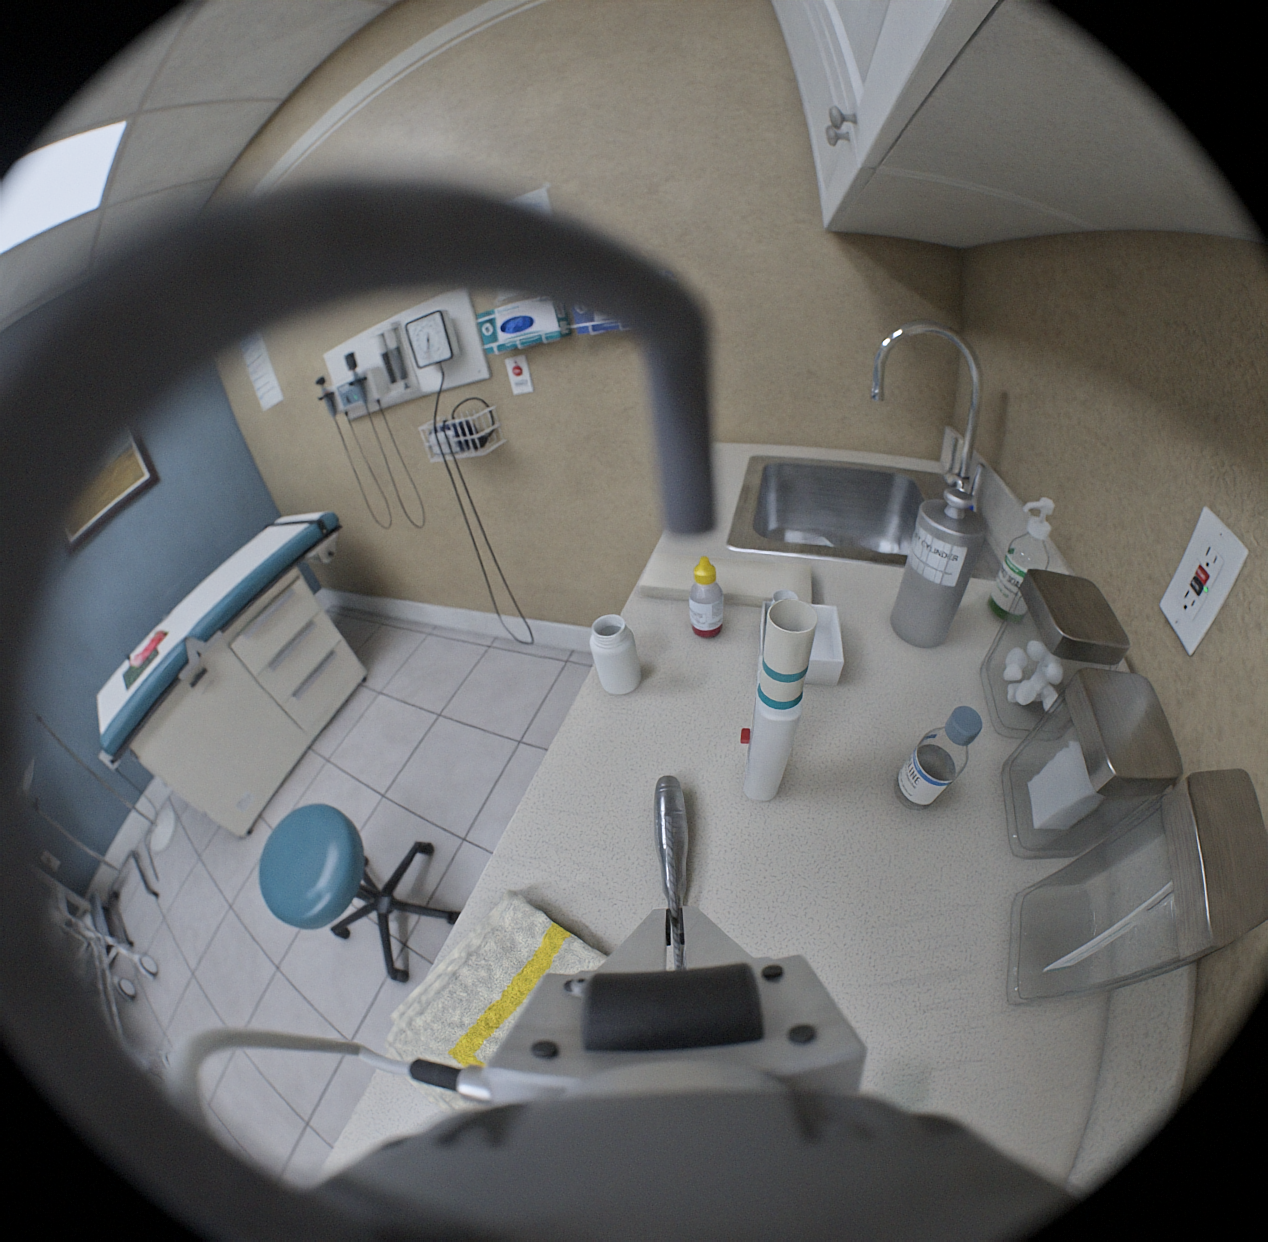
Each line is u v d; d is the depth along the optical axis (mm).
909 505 792
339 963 879
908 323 467
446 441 1201
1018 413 450
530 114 535
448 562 1806
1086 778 188
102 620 1092
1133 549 218
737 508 748
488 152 631
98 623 1068
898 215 375
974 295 496
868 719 384
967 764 312
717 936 134
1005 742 312
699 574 460
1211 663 100
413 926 1003
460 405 1238
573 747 428
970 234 355
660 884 306
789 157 494
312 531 1522
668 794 339
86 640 996
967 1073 105
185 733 1033
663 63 378
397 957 917
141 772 1268
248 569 1345
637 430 1112
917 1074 125
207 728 1130
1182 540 140
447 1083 53
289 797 1412
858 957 220
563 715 1598
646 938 141
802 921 256
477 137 596
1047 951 148
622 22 288
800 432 949
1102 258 131
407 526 1746
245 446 1801
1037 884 197
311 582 2444
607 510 1333
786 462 896
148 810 1258
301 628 1556
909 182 232
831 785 341
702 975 73
